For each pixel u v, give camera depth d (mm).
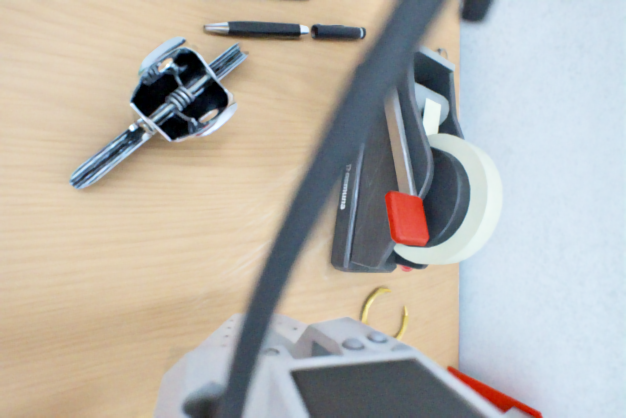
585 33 327
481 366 451
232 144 258
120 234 220
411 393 53
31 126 191
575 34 334
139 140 208
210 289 256
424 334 407
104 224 214
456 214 226
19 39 186
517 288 403
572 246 353
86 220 209
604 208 328
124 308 224
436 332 420
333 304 324
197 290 250
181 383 79
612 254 326
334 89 308
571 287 357
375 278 354
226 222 259
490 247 425
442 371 61
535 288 386
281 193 284
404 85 263
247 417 67
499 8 390
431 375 59
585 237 343
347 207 297
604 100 320
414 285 390
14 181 189
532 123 373
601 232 332
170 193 235
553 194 363
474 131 428
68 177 202
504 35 388
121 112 216
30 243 194
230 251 262
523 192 387
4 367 192
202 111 196
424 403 51
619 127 313
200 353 93
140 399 233
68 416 210
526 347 401
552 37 350
